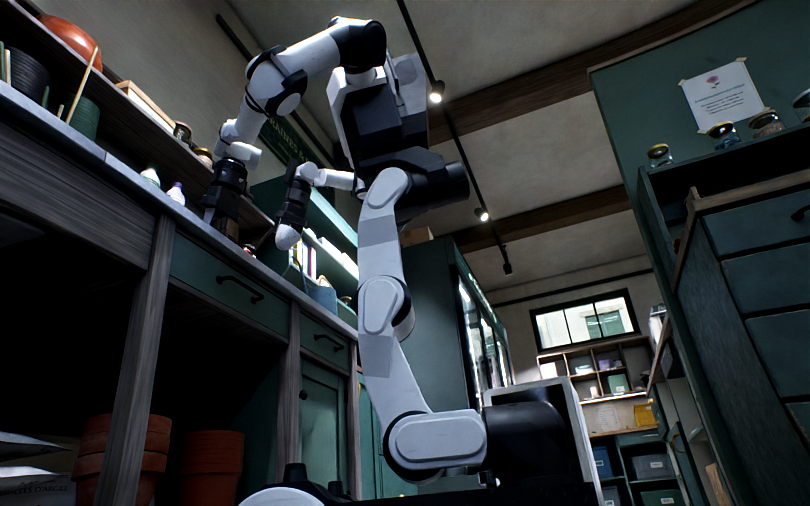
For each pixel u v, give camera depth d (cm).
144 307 102.7
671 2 317.3
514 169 443.1
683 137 215.2
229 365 158.1
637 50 238.8
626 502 517.1
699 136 212.8
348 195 400.4
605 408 557.4
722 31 227.6
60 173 93.3
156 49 220.5
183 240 118.9
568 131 406.4
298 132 337.9
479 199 440.1
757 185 136.1
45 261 121.8
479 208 442.3
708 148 209.4
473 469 104.8
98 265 114.3
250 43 302.5
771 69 213.1
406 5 298.8
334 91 142.3
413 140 141.4
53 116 91.8
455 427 101.8
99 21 196.2
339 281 305.5
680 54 230.9
